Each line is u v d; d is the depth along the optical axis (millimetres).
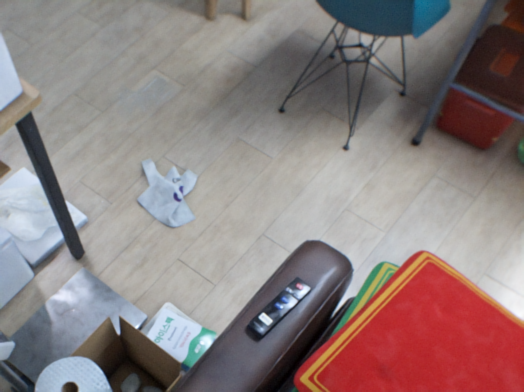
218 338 1178
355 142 2101
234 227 1952
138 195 2023
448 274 1068
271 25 2390
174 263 1896
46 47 2369
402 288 1046
